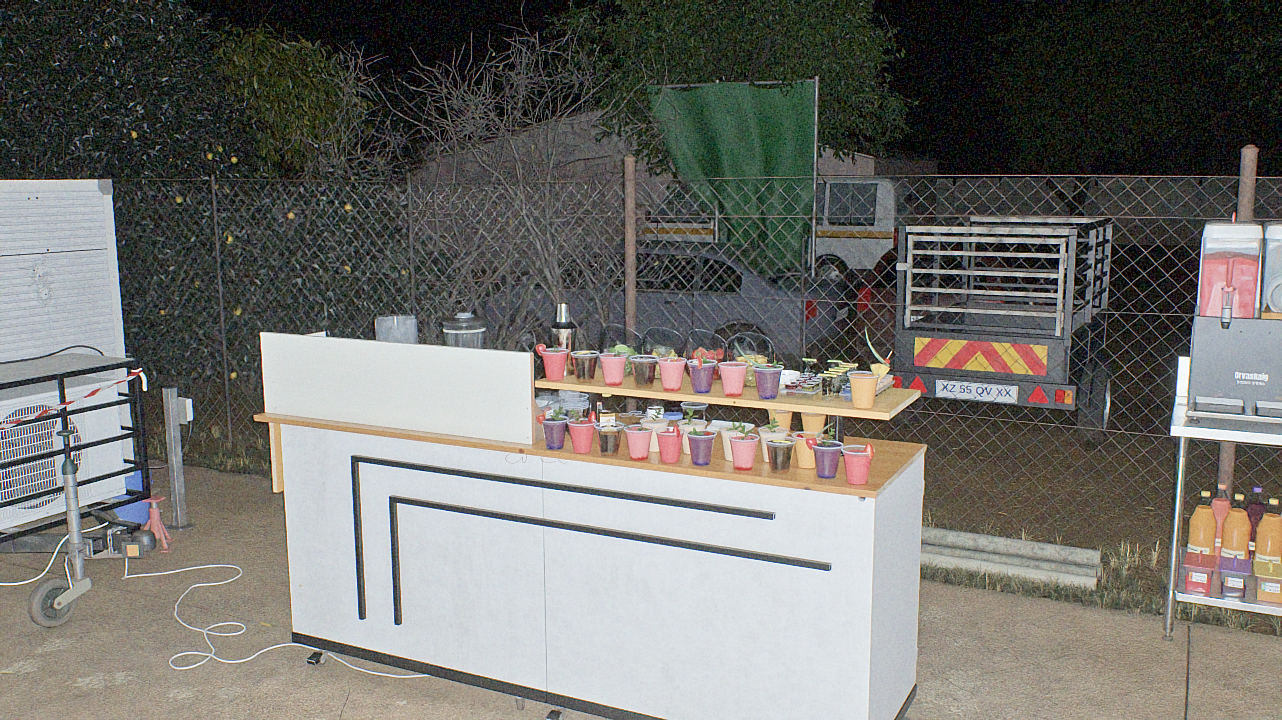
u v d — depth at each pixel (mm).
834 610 3195
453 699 3883
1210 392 4287
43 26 9857
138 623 4561
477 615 3790
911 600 3604
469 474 3689
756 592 3299
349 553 4014
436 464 3772
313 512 4064
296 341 4037
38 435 4798
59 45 10497
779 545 3242
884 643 3314
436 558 3834
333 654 4254
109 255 5446
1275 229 4050
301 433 4031
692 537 3368
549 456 3550
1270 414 4089
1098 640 4347
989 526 5476
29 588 4959
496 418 3687
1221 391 4269
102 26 9988
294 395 4081
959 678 4024
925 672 4074
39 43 9407
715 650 3391
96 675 4085
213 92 11384
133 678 4059
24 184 5031
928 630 4450
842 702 3227
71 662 4196
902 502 3394
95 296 5398
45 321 5176
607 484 3476
